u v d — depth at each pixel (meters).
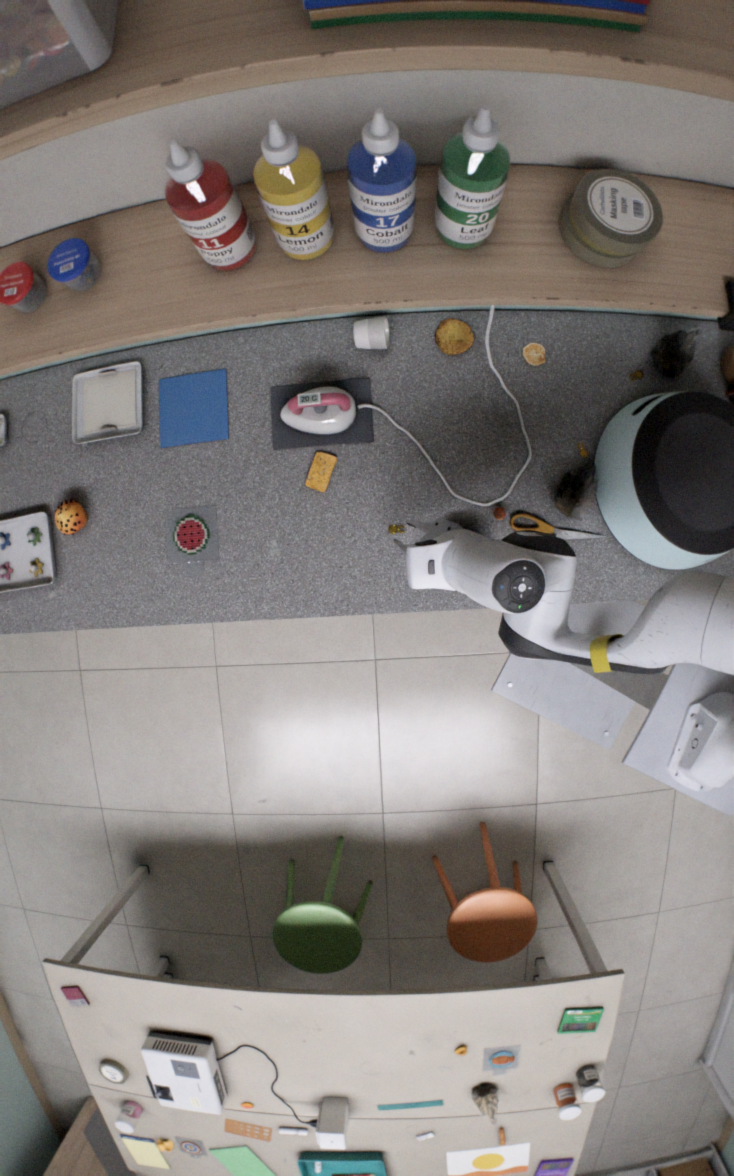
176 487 1.083
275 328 1.037
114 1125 1.502
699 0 0.197
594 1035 1.312
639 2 0.183
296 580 1.084
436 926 2.088
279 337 1.038
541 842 2.020
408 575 0.799
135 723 2.095
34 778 2.163
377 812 2.055
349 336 1.028
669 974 2.042
